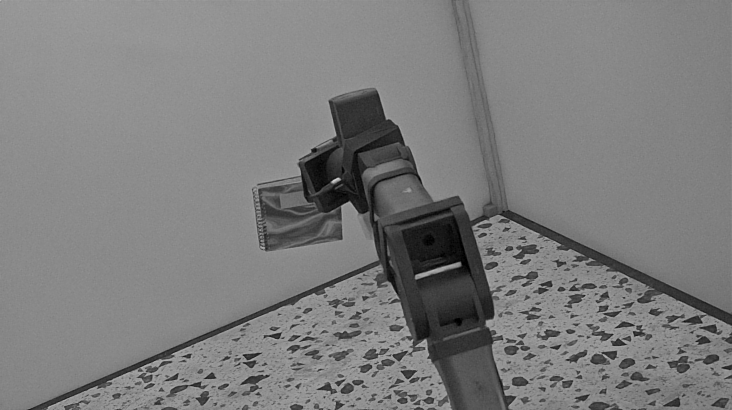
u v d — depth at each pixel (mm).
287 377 2294
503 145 2613
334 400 2200
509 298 2373
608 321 2239
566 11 2282
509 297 2376
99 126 2323
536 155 2522
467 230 1589
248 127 2436
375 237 1725
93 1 2271
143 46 2323
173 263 2435
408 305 1580
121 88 2324
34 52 2249
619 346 2166
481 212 2681
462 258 1616
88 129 2316
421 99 2569
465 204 2661
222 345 2438
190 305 2467
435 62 2564
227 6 2370
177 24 2340
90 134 2319
